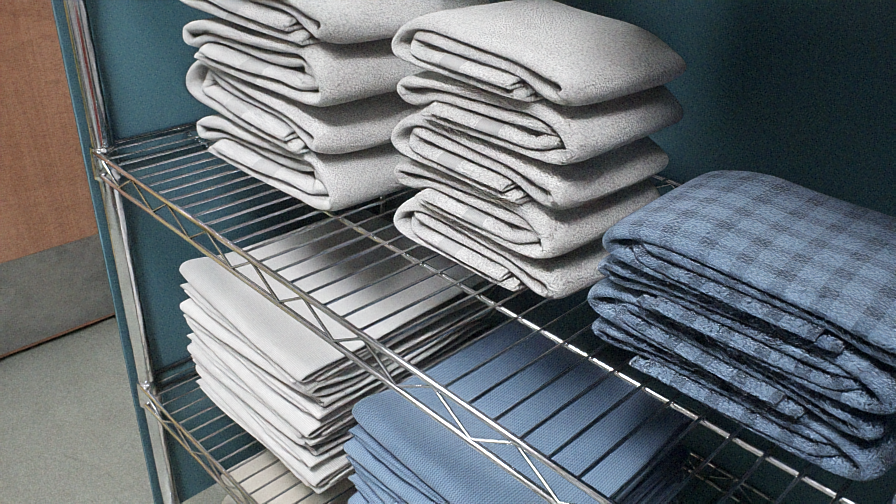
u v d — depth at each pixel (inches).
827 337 18.80
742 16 31.00
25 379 77.23
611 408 21.56
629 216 23.10
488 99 24.61
